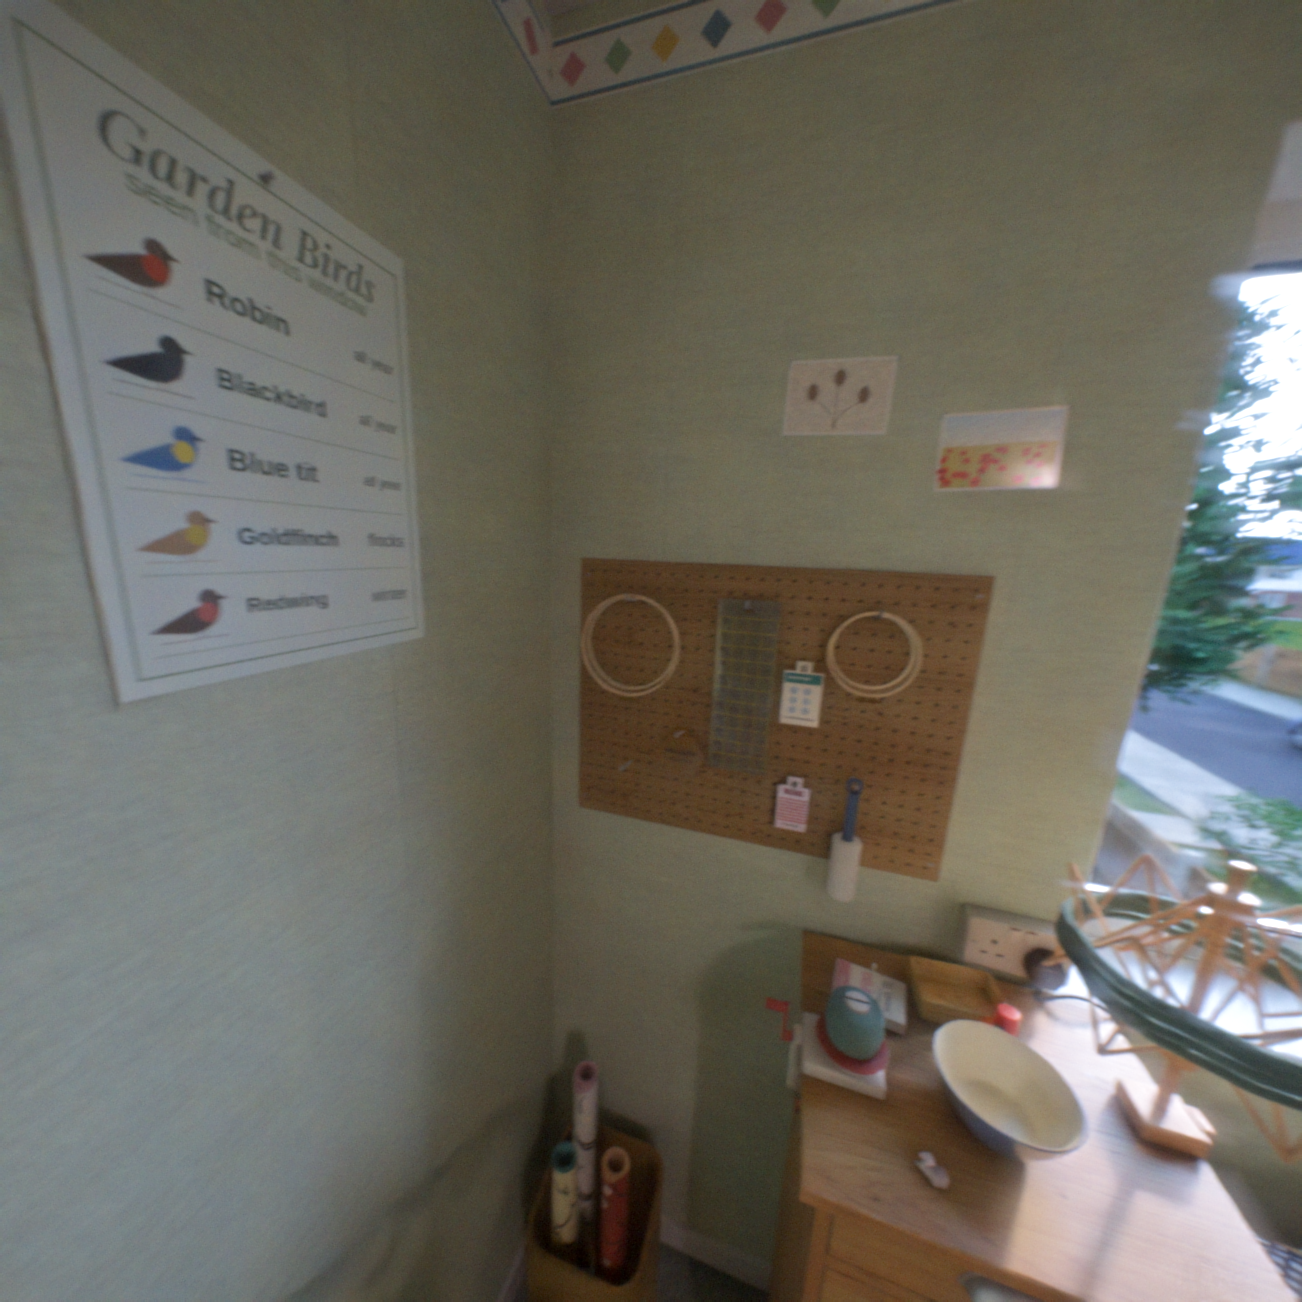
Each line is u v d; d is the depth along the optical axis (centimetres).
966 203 64.7
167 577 36.6
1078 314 63.4
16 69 27.7
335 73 45.2
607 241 79.5
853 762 81.2
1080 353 64.1
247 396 40.5
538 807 98.4
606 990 109.5
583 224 80.1
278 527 44.0
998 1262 48.0
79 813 33.6
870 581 75.2
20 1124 32.4
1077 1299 45.8
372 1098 62.7
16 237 28.6
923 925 84.7
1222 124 56.4
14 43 27.5
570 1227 92.5
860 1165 55.2
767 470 78.6
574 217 80.4
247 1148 47.5
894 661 76.3
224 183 37.6
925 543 73.7
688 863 96.8
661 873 99.2
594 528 89.5
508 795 87.0
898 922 85.9
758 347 75.6
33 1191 33.3
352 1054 58.9
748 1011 99.0
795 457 76.9
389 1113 66.0
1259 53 54.6
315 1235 56.3
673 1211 116.0
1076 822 74.5
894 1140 57.7
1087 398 64.7
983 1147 57.3
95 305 31.6
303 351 44.5
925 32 62.8
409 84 52.9
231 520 40.3
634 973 106.1
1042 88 60.5
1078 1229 50.6
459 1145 83.3
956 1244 49.1
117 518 33.7
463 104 60.5
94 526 32.6
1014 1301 50.0
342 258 47.2
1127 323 62.1
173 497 36.5
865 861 83.7
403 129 52.7
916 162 65.5
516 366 76.4
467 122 61.4
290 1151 52.1
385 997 63.1
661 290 78.4
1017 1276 47.2
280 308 42.3
